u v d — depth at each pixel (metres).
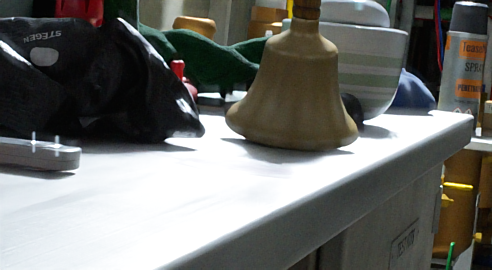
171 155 0.633
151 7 2.147
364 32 0.955
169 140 0.715
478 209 2.923
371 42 0.958
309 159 0.695
